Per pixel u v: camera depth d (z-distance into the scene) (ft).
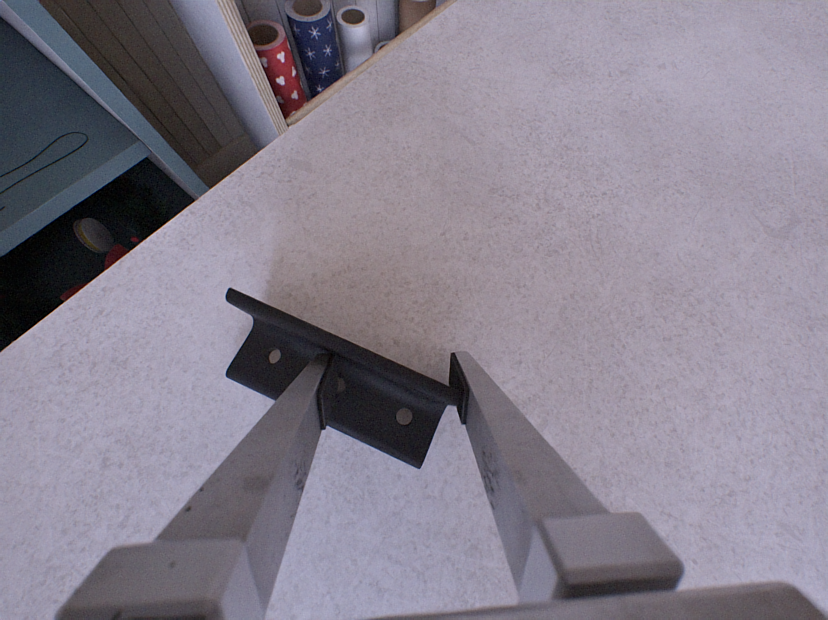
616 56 0.791
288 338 0.507
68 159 1.043
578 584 0.172
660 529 0.478
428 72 0.741
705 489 0.498
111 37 1.906
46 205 0.998
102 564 0.171
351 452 0.489
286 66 1.283
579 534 0.193
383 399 0.495
